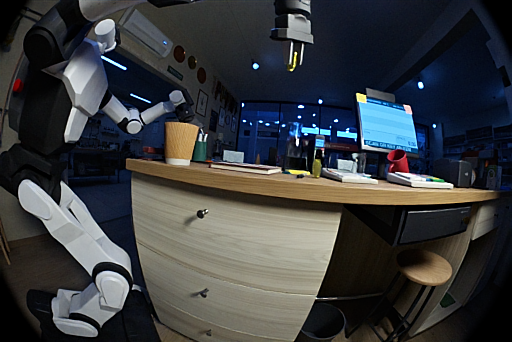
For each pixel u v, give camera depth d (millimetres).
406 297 385
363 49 2018
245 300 327
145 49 1523
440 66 1251
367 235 757
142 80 3909
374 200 251
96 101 304
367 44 1850
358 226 775
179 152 387
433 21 589
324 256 291
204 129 3576
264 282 318
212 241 347
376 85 3005
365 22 1396
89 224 296
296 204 309
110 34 231
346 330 463
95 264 237
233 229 336
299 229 306
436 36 698
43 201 132
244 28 2124
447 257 247
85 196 1749
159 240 386
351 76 3043
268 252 318
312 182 292
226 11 1714
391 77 2278
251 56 2997
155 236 390
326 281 798
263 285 318
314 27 1872
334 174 387
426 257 324
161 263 388
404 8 763
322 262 291
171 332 425
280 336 300
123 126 565
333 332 400
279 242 314
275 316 308
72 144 252
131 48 1294
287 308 302
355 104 617
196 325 366
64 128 186
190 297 366
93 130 4147
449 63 1004
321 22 1720
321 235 295
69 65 135
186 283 367
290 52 316
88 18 84
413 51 1358
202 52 2850
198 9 1617
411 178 300
